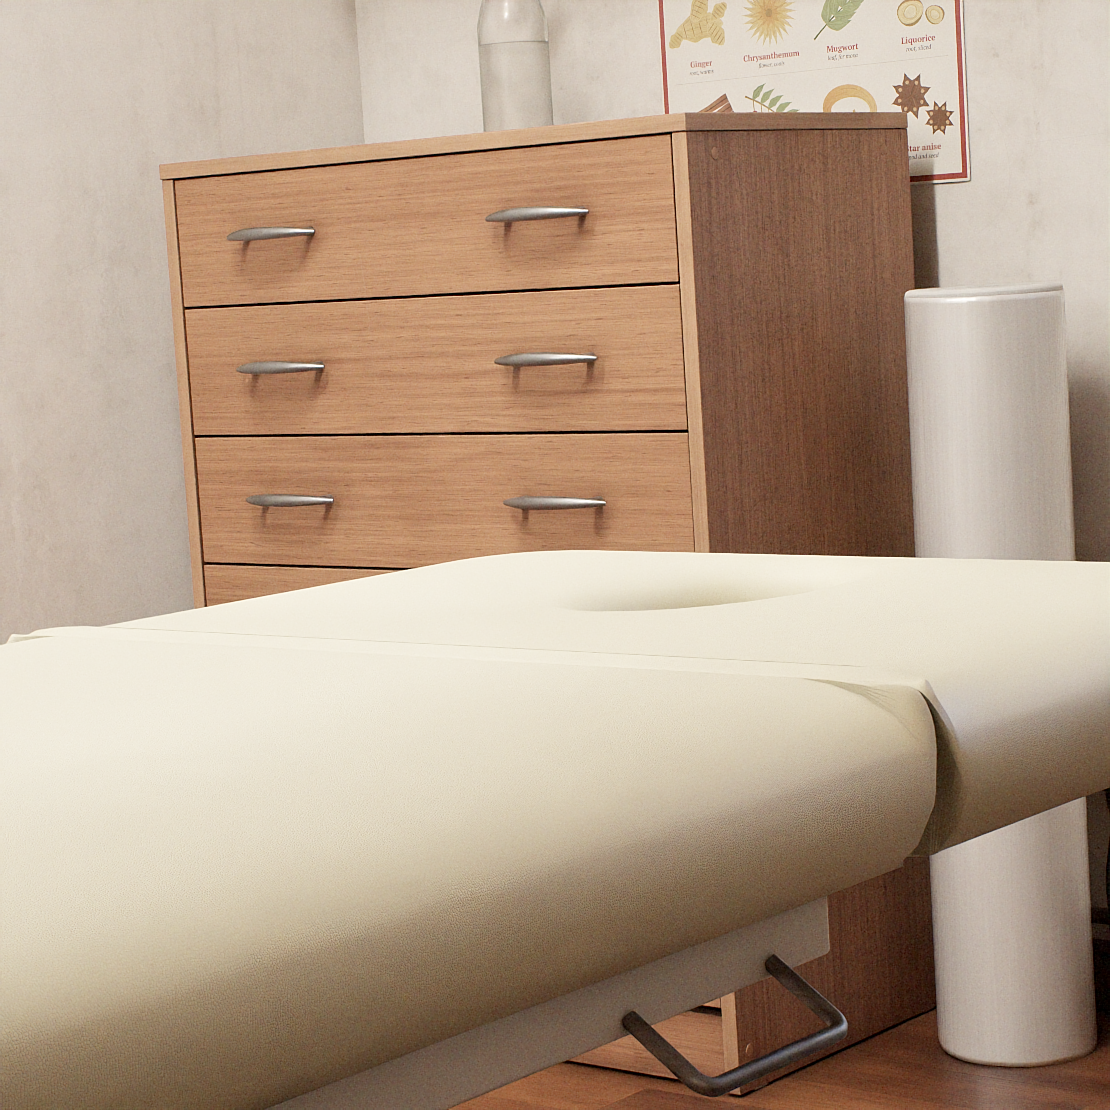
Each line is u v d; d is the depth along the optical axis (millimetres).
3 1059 828
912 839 1213
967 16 3062
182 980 886
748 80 3247
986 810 1261
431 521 3023
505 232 2910
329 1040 934
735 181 2814
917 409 2874
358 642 1464
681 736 1142
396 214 3001
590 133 2821
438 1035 995
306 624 1544
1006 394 2818
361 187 3028
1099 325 3006
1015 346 2815
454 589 1665
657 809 1081
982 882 2885
